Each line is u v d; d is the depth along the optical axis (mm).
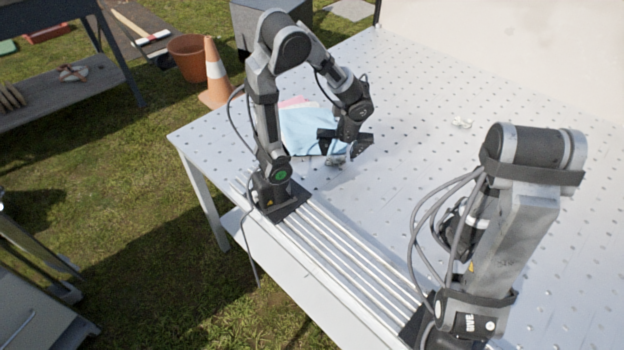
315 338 1373
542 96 1194
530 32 1129
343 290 714
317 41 555
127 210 1790
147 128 2223
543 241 811
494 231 420
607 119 1108
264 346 1353
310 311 1220
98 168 1988
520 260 423
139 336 1378
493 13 1177
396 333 635
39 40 2955
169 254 1621
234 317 1422
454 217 567
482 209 506
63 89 2159
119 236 1681
